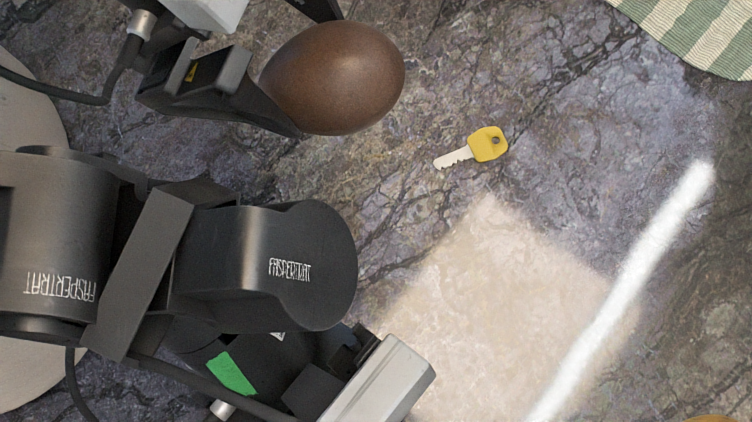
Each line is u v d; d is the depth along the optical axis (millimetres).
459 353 725
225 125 768
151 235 468
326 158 760
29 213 451
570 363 721
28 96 705
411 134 762
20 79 491
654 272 733
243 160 762
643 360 720
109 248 477
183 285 463
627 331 725
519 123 761
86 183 463
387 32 780
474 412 716
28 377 712
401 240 744
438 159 754
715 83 763
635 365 719
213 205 489
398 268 740
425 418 716
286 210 465
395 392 501
